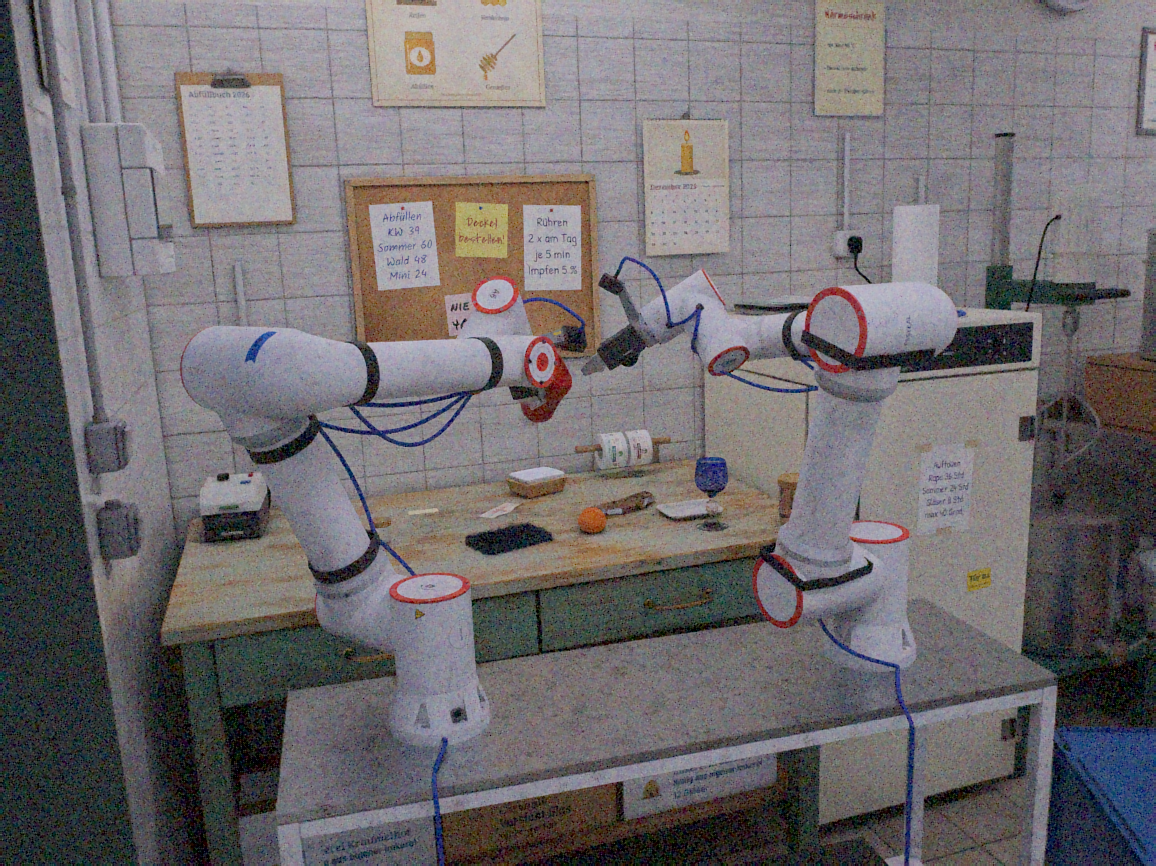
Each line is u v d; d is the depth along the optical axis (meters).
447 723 1.317
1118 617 2.959
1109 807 1.824
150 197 1.551
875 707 1.374
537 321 2.376
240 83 2.061
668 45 2.368
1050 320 2.910
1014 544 2.252
